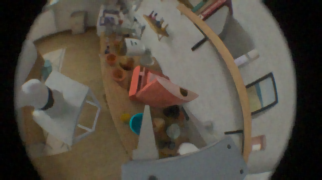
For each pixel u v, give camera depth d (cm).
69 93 28.2
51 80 20.5
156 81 18.5
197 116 47.3
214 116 37.4
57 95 20.0
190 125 11.8
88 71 99.1
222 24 13.4
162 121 39.9
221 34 16.1
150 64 53.9
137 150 6.2
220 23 13.7
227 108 30.5
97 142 77.6
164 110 48.3
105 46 51.2
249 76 18.3
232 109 28.1
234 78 14.3
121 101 37.6
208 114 40.6
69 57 79.3
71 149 50.0
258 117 15.3
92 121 84.2
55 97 18.1
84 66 96.1
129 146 31.8
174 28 42.2
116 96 36.9
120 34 53.6
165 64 59.1
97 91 101.0
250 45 13.2
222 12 10.7
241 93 13.3
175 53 49.0
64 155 38.1
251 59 10.9
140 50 59.9
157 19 49.6
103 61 37.9
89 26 109.6
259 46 9.4
